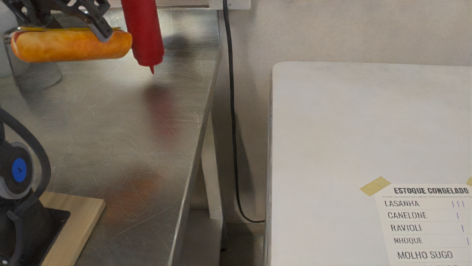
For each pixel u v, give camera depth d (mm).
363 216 458
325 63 748
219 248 1109
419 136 571
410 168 519
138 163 553
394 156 539
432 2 748
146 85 716
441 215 452
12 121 241
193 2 787
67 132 612
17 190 354
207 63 773
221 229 1163
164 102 670
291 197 486
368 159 536
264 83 925
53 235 434
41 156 277
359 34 815
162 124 622
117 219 474
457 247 415
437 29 791
